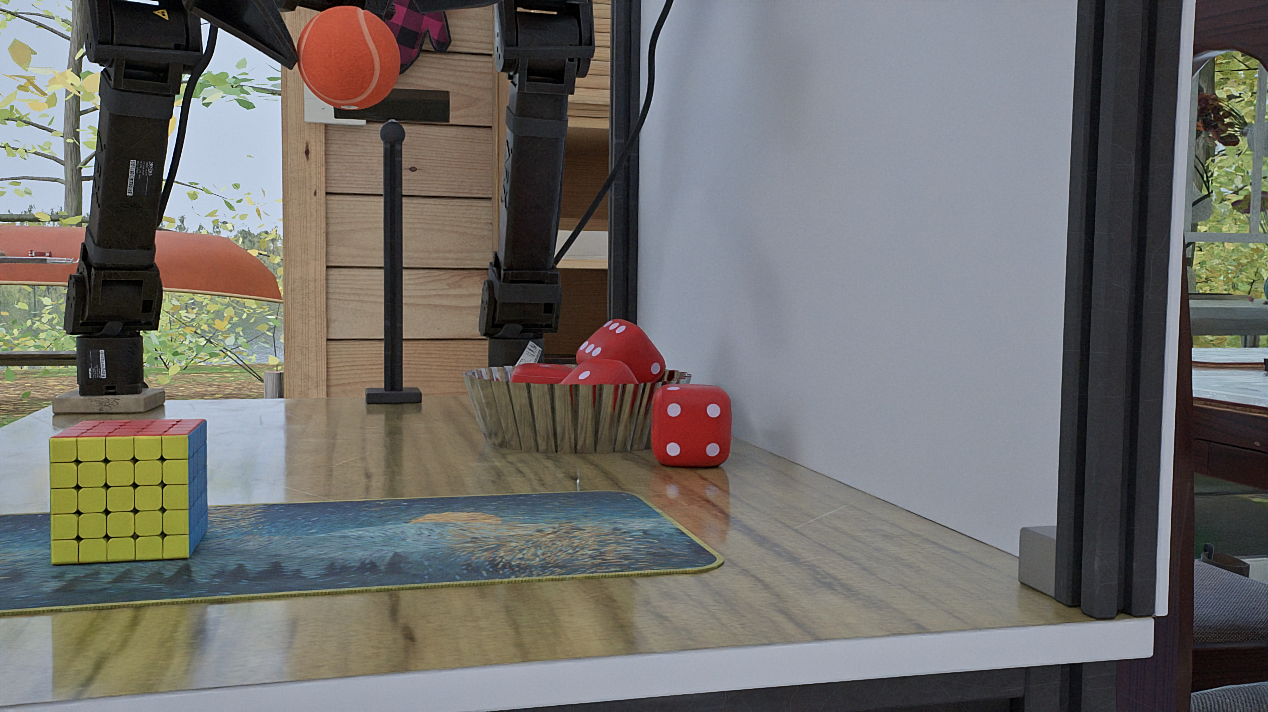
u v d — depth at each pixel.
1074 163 0.494
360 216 2.297
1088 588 0.486
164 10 1.017
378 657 0.424
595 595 0.508
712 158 1.067
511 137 1.119
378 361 2.325
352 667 0.413
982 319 0.619
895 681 0.471
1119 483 0.481
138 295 1.128
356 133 2.284
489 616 0.475
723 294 1.038
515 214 1.139
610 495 0.730
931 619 0.480
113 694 0.386
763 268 0.939
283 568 0.543
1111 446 0.479
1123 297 0.475
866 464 0.756
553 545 0.594
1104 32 0.475
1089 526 0.485
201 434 0.592
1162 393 0.484
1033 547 0.527
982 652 0.469
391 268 1.251
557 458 0.883
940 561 0.578
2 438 0.957
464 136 2.341
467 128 2.344
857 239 0.768
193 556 0.565
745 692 0.454
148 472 0.550
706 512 0.688
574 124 1.921
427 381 2.354
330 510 0.675
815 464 0.837
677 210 1.179
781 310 0.901
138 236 1.098
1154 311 0.480
